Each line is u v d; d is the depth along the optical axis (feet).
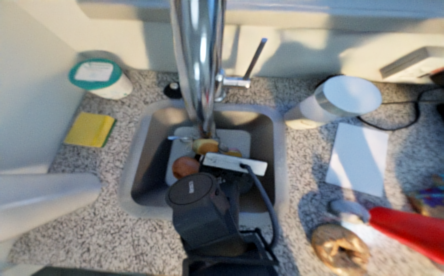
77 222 0.786
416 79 0.941
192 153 1.382
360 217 0.675
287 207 0.806
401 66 0.881
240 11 0.635
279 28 0.748
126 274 2.998
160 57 1.020
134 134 0.948
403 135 0.955
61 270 2.940
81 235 0.766
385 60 0.919
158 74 1.118
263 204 0.890
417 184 0.853
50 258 0.733
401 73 0.893
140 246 0.750
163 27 0.783
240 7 0.633
